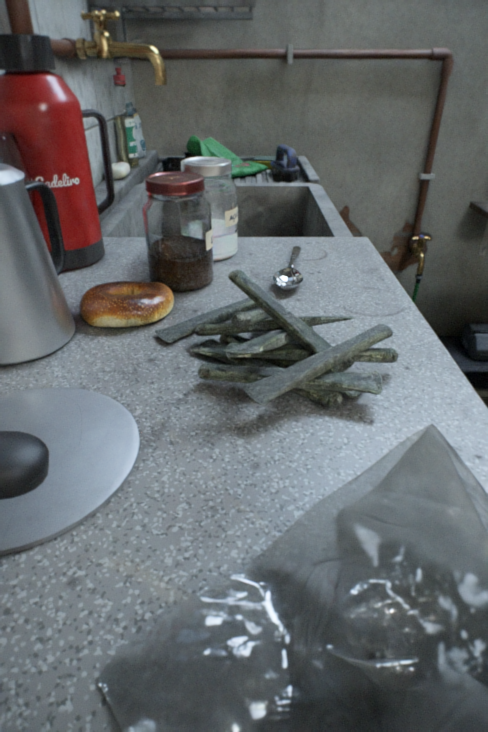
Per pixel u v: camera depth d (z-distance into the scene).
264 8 1.416
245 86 1.521
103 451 0.350
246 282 0.477
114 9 1.302
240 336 0.486
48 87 0.569
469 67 1.497
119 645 0.239
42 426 0.374
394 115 1.567
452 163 1.647
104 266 0.685
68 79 0.963
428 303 1.926
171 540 0.292
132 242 0.777
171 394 0.421
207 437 0.372
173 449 0.361
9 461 0.155
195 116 1.566
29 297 0.445
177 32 1.445
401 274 1.860
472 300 1.920
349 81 1.516
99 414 0.387
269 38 1.455
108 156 0.665
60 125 0.583
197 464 0.347
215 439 0.370
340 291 0.611
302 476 0.337
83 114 0.626
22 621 0.250
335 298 0.593
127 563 0.279
